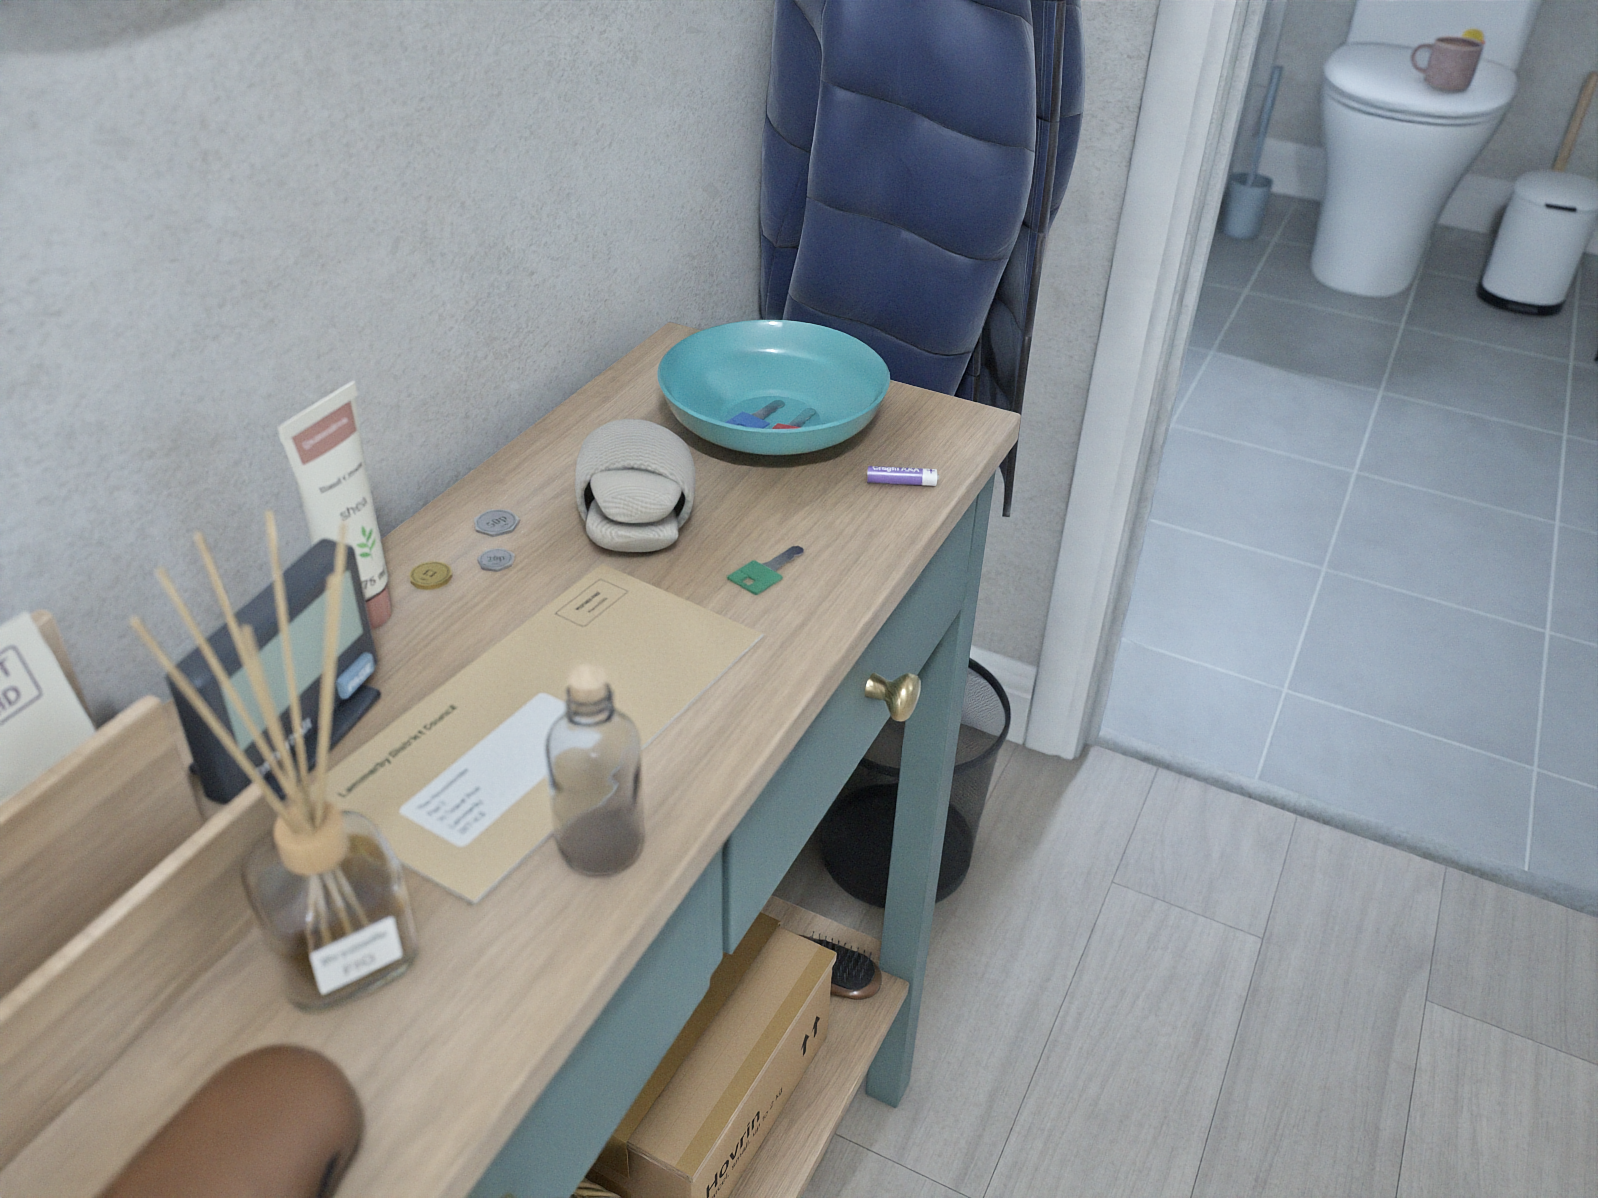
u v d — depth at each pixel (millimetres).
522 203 844
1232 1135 1372
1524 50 2929
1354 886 1638
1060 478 1584
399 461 810
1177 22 1245
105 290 593
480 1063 514
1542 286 2889
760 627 728
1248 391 2619
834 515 816
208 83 609
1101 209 1388
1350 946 1566
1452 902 1623
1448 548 2216
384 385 778
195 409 658
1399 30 2991
